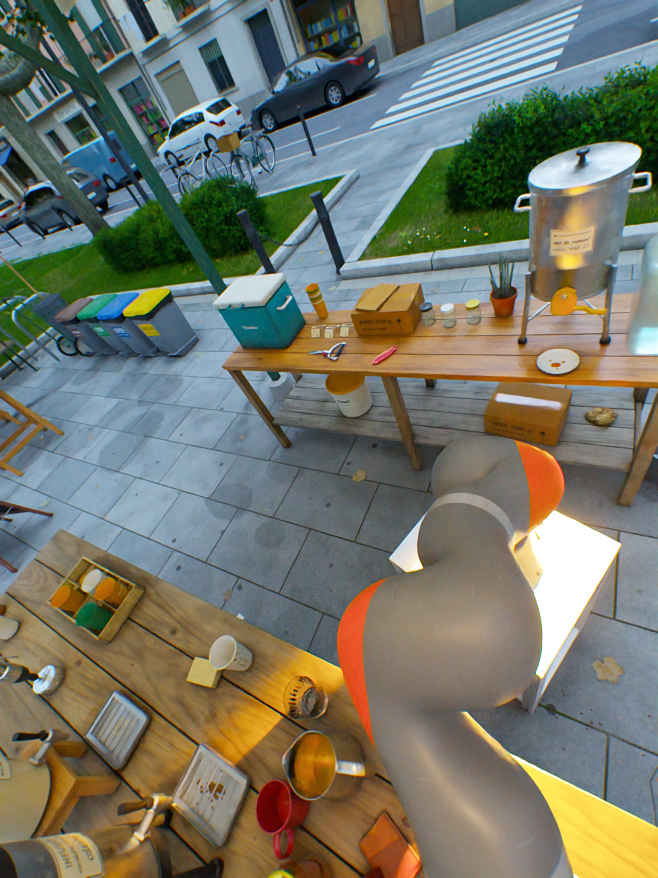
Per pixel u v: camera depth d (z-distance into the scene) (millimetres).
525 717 1417
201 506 2691
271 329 2011
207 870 779
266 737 932
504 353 1514
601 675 1418
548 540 990
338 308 3812
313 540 2207
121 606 1272
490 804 334
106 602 1319
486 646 327
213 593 2207
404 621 366
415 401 2243
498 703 339
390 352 1745
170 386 3958
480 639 329
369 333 1893
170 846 860
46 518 3221
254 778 887
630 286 2644
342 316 2112
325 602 1951
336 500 2332
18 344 5695
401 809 772
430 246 3734
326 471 2506
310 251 5007
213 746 958
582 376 1318
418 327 1813
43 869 560
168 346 4198
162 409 3716
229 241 5455
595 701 1381
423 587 383
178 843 858
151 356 4593
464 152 3578
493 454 689
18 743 1138
